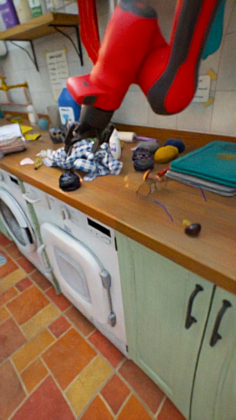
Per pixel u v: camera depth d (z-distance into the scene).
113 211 0.606
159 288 0.621
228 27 0.740
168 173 0.735
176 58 0.389
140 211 0.593
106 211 0.609
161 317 0.681
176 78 0.413
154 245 0.507
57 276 1.217
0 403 1.055
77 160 0.804
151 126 1.092
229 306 0.452
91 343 1.216
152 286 0.642
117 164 0.788
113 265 0.791
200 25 0.364
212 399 0.664
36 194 0.986
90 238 0.829
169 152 0.822
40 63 1.498
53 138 1.191
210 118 0.886
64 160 0.879
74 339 1.242
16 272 1.706
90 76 0.492
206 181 0.647
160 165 0.838
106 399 1.008
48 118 1.703
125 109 1.164
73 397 1.027
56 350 1.201
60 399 1.027
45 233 1.047
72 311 1.387
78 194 0.708
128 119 1.178
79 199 0.681
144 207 0.608
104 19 1.027
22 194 1.104
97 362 1.133
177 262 0.477
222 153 0.735
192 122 0.944
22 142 1.086
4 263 1.797
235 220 0.524
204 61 0.814
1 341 1.271
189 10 0.347
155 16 0.405
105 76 0.461
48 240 1.055
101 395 1.022
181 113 0.961
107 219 0.601
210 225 0.518
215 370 0.591
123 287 0.762
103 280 0.834
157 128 1.065
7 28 1.351
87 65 1.215
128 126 1.184
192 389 0.746
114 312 0.972
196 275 0.488
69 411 0.994
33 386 1.078
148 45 0.433
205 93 0.855
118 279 0.810
